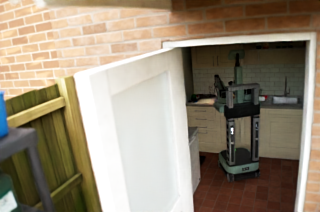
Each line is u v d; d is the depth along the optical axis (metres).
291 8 1.269
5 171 1.577
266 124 3.955
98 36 1.797
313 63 1.323
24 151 1.711
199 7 1.462
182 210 1.836
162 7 1.395
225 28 1.441
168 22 1.566
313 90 1.364
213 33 1.478
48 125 1.898
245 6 1.360
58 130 1.988
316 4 1.215
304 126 1.544
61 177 2.026
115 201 1.086
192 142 3.294
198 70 4.730
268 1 1.306
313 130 1.412
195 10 1.477
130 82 1.161
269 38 1.377
